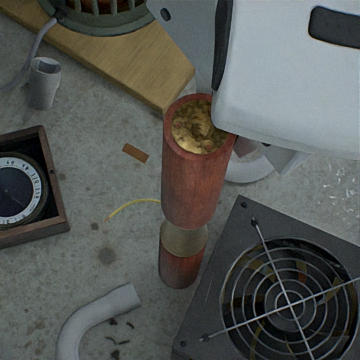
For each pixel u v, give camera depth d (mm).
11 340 684
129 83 752
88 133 752
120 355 683
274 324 611
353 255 632
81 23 764
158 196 733
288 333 624
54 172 702
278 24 212
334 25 212
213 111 222
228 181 741
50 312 694
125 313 696
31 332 687
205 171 394
